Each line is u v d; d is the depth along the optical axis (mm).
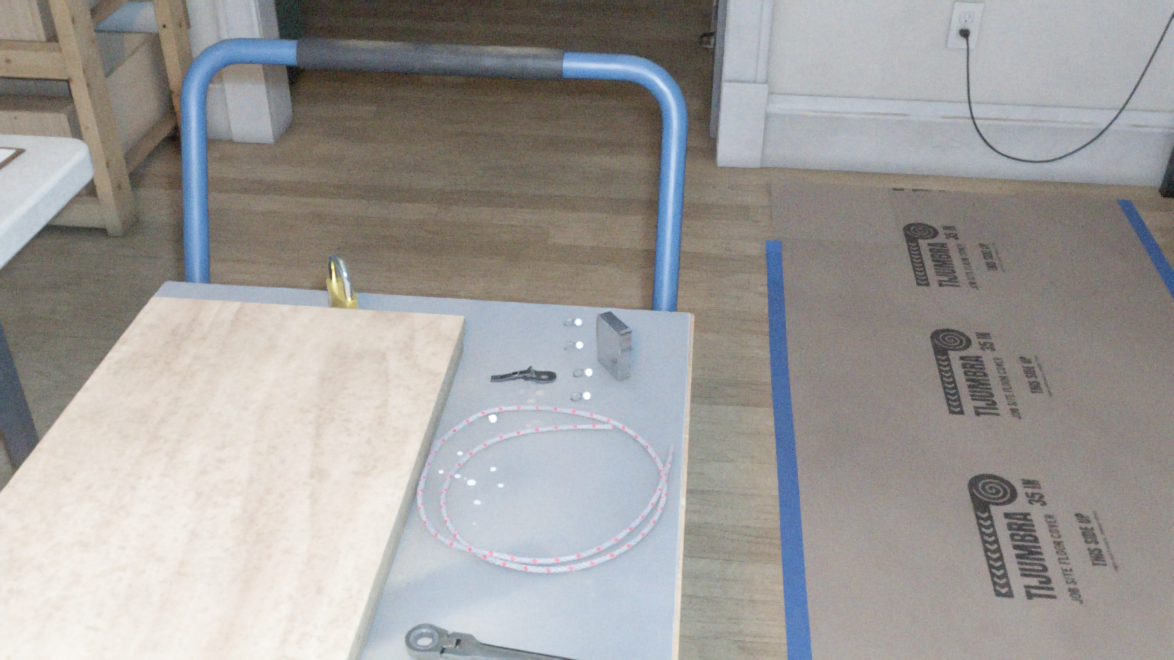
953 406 2243
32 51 2529
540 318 1134
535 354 1083
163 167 3076
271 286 2588
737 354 2383
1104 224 2854
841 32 2901
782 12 2889
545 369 1064
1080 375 2331
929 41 2892
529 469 948
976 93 2953
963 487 2050
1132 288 2608
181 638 750
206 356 1011
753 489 2042
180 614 767
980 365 2357
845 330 2459
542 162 3119
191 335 1037
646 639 802
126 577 794
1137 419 2214
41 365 2333
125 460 896
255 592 784
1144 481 2067
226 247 2729
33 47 2522
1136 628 1784
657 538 883
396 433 925
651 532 889
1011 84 2931
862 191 2989
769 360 2366
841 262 2693
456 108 3413
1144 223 2859
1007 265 2687
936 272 2659
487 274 2637
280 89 3213
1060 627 1785
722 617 1797
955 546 1928
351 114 3372
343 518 844
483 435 984
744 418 2208
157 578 794
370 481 878
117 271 2636
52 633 753
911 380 2313
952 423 2200
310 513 848
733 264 2682
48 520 840
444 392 996
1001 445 2147
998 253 2733
